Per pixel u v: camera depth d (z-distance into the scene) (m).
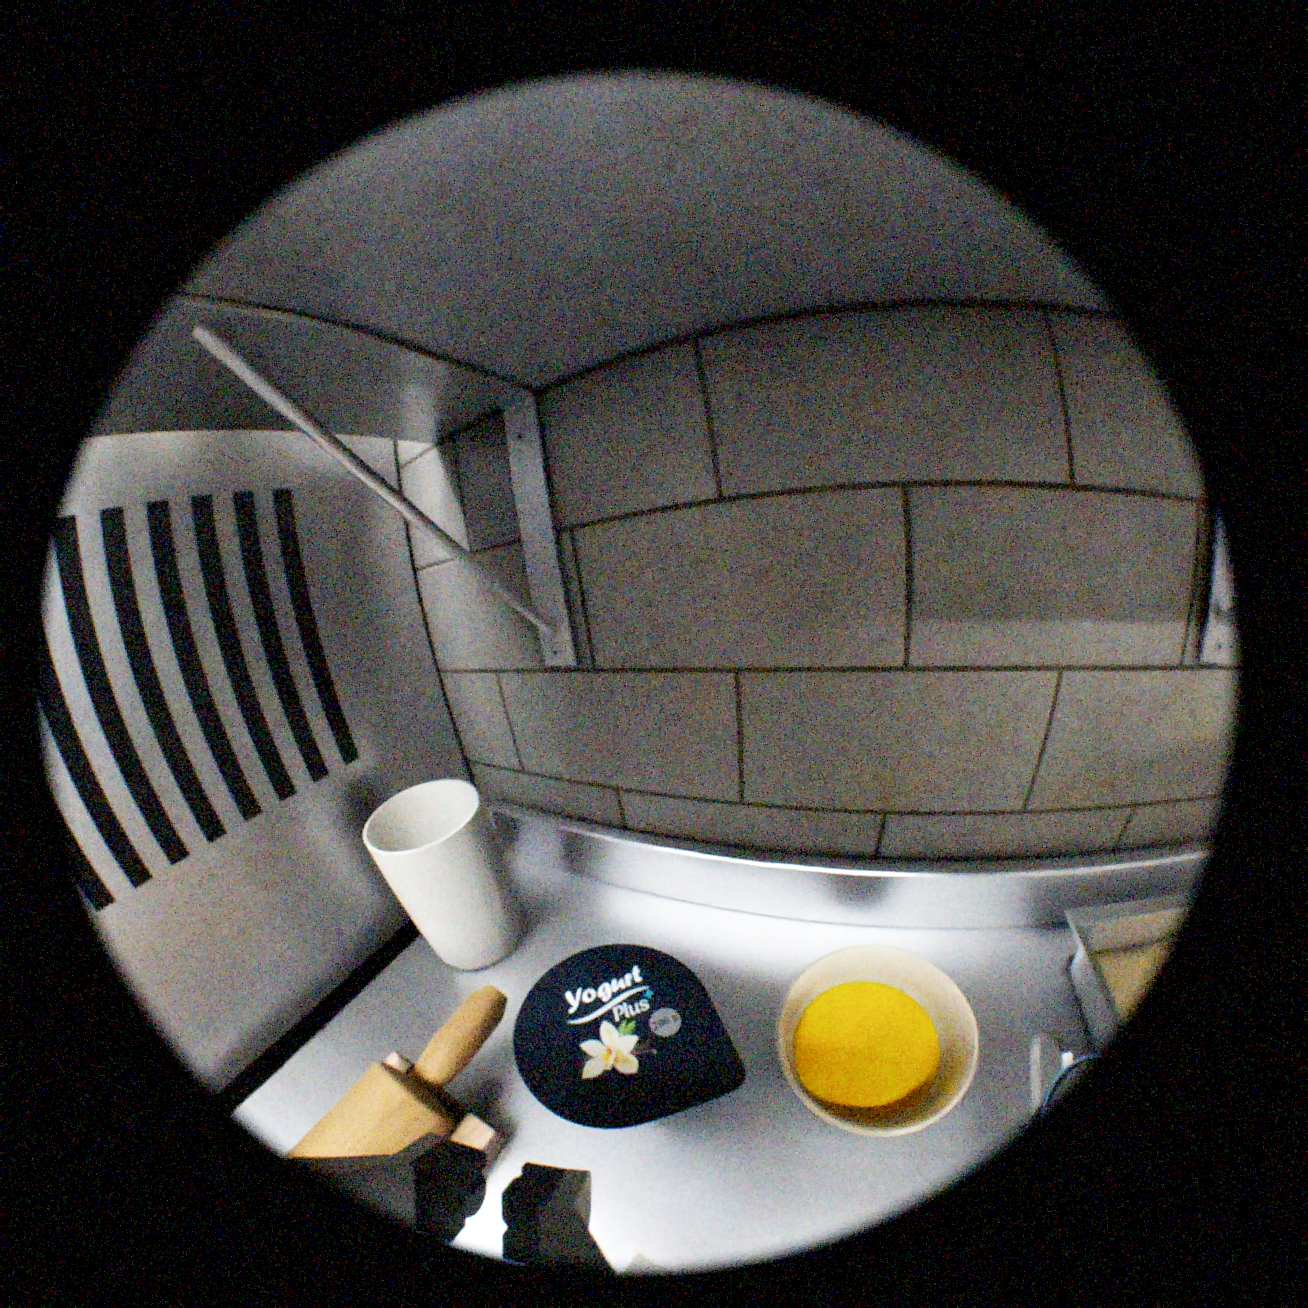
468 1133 0.107
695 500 0.204
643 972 0.178
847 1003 0.162
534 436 0.221
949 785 0.190
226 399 0.100
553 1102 0.109
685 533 0.213
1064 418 0.104
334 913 0.222
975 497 0.142
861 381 0.146
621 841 0.293
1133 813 0.130
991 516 0.141
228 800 0.166
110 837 0.090
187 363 0.066
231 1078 0.101
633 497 0.218
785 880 0.241
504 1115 0.130
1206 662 0.088
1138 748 0.124
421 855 0.199
